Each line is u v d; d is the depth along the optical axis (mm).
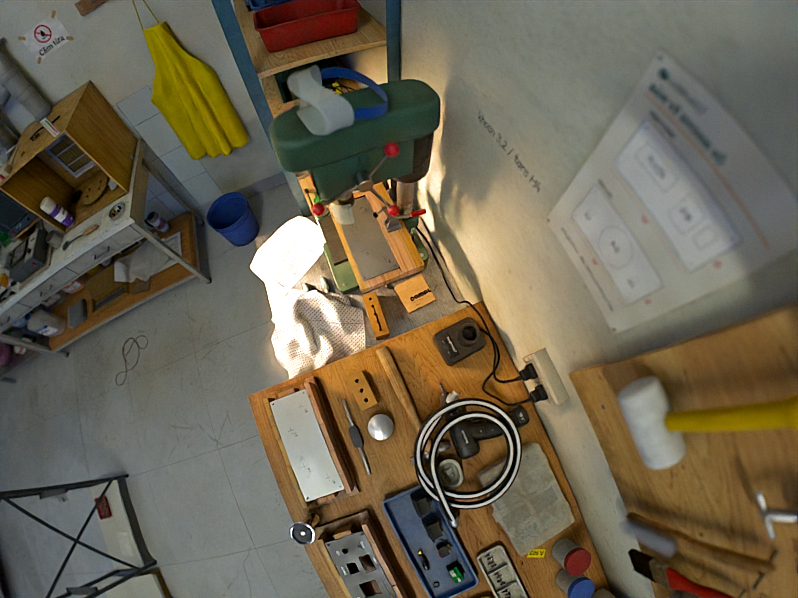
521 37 308
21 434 1272
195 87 1053
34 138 631
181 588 1096
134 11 652
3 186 593
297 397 679
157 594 990
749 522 171
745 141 139
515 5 282
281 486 653
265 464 1404
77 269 1047
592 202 339
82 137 730
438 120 520
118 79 850
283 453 635
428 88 492
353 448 694
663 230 255
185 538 1216
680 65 158
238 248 1826
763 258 158
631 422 278
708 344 217
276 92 1079
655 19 154
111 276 1491
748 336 172
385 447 696
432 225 993
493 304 776
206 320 1659
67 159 889
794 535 115
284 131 447
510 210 536
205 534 1239
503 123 439
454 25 411
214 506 1302
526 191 467
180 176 1519
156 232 1677
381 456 689
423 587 557
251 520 1293
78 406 1414
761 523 156
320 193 584
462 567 591
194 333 1629
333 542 567
